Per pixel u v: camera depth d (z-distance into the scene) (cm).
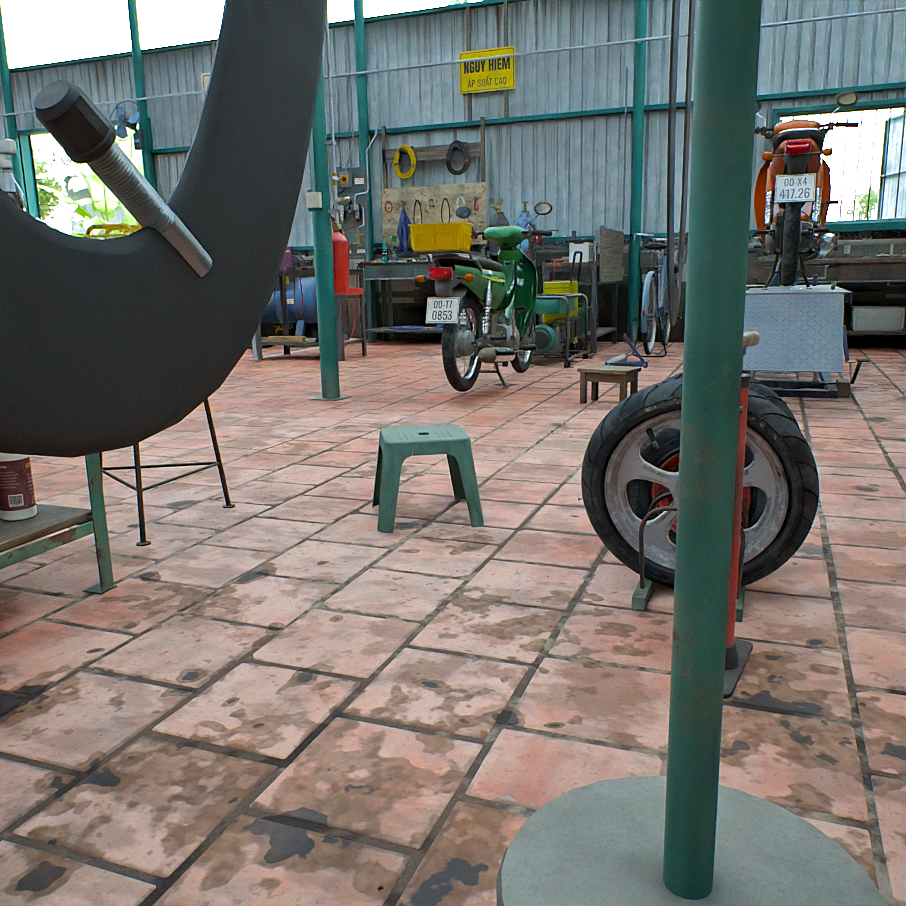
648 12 788.3
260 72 21.8
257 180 22.0
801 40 746.9
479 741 132.1
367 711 141.5
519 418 422.1
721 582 63.0
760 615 177.1
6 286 15.0
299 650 165.1
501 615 179.8
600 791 84.1
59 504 276.9
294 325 987.3
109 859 106.7
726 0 54.1
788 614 177.3
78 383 16.7
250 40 21.4
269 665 159.4
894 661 155.2
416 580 201.4
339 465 325.2
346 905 98.0
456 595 192.1
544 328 642.8
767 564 176.2
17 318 15.2
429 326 926.0
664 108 793.1
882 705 140.0
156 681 154.0
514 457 332.7
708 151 56.5
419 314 927.2
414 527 243.5
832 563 207.5
